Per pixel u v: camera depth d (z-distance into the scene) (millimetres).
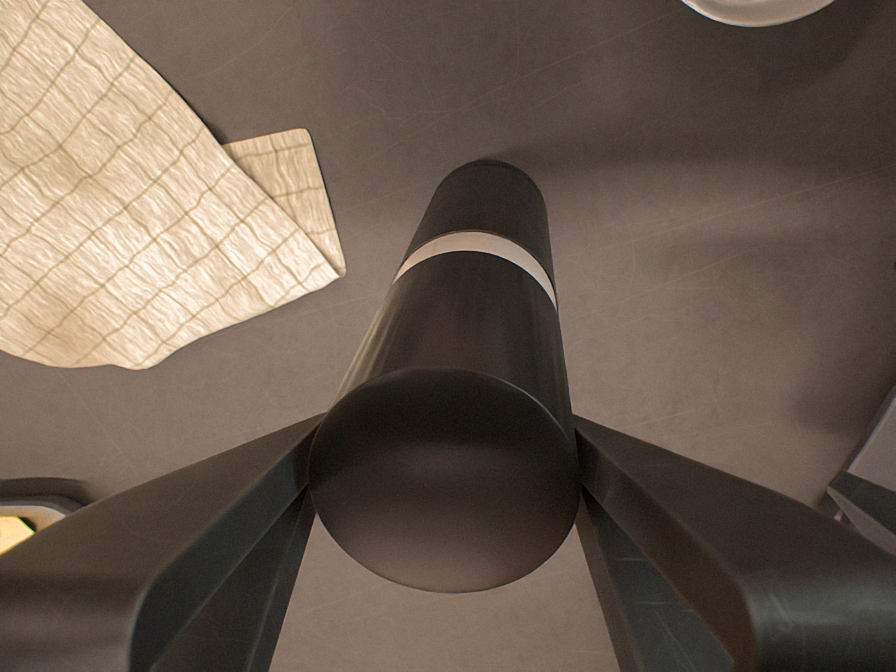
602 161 273
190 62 270
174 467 352
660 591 111
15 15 267
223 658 102
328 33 262
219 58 268
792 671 69
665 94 261
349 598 380
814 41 250
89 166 281
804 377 304
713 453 324
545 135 270
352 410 110
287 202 289
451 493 113
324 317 310
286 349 319
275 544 117
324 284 296
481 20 255
